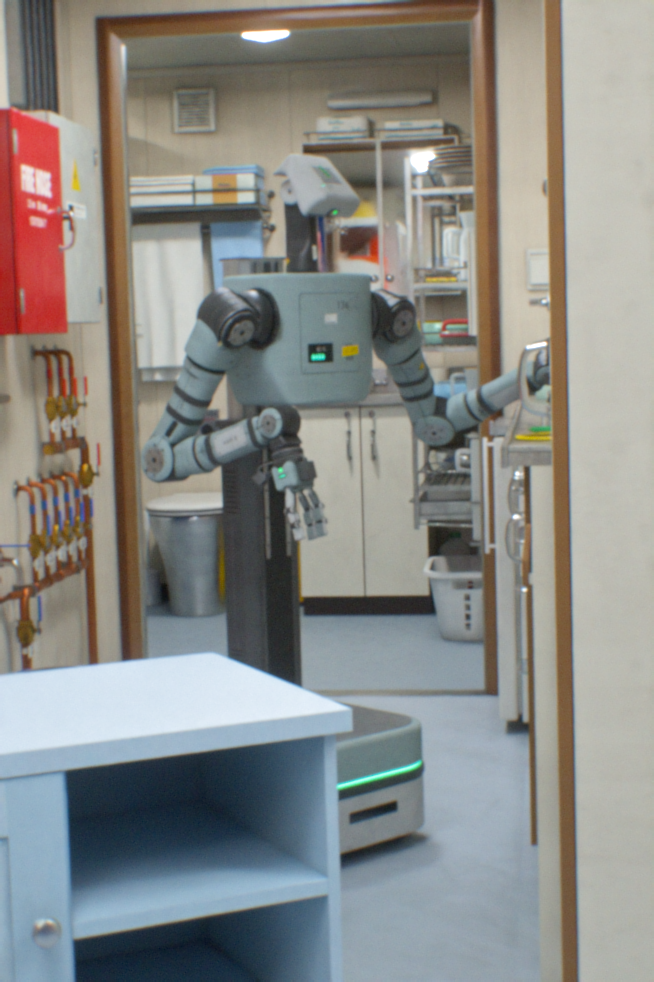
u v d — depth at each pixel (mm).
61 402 5080
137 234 7235
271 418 3473
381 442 6827
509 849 3773
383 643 6308
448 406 4060
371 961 3127
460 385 6331
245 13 5256
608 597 2090
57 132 4641
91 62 5340
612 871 2119
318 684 5606
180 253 7219
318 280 3650
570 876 2127
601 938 2128
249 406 3813
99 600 5491
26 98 4823
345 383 3714
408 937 3245
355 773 3671
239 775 2235
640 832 2111
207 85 7262
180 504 6884
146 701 2055
